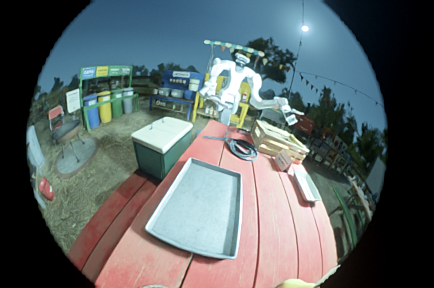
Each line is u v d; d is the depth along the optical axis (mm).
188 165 352
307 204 254
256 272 86
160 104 3082
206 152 457
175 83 3101
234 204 255
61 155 521
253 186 331
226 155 468
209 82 1079
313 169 2029
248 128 3421
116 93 1866
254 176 383
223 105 808
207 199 257
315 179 1611
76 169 617
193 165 363
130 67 2143
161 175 585
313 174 1796
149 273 63
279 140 496
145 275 55
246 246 152
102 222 233
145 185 543
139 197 461
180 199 240
